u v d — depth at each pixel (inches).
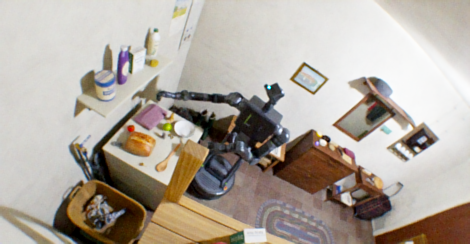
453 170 83.36
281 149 100.68
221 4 67.66
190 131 62.20
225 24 72.52
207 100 64.30
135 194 63.80
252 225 85.70
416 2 22.25
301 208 104.00
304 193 112.01
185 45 77.39
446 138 74.61
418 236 82.09
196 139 61.97
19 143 22.20
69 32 23.25
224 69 86.22
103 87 32.14
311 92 81.67
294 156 98.17
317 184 104.50
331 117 87.73
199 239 19.34
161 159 52.36
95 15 26.46
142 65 44.05
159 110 60.30
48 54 21.45
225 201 87.68
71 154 38.38
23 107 20.82
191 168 14.33
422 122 73.87
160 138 56.24
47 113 26.28
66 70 26.59
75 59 27.44
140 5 36.29
